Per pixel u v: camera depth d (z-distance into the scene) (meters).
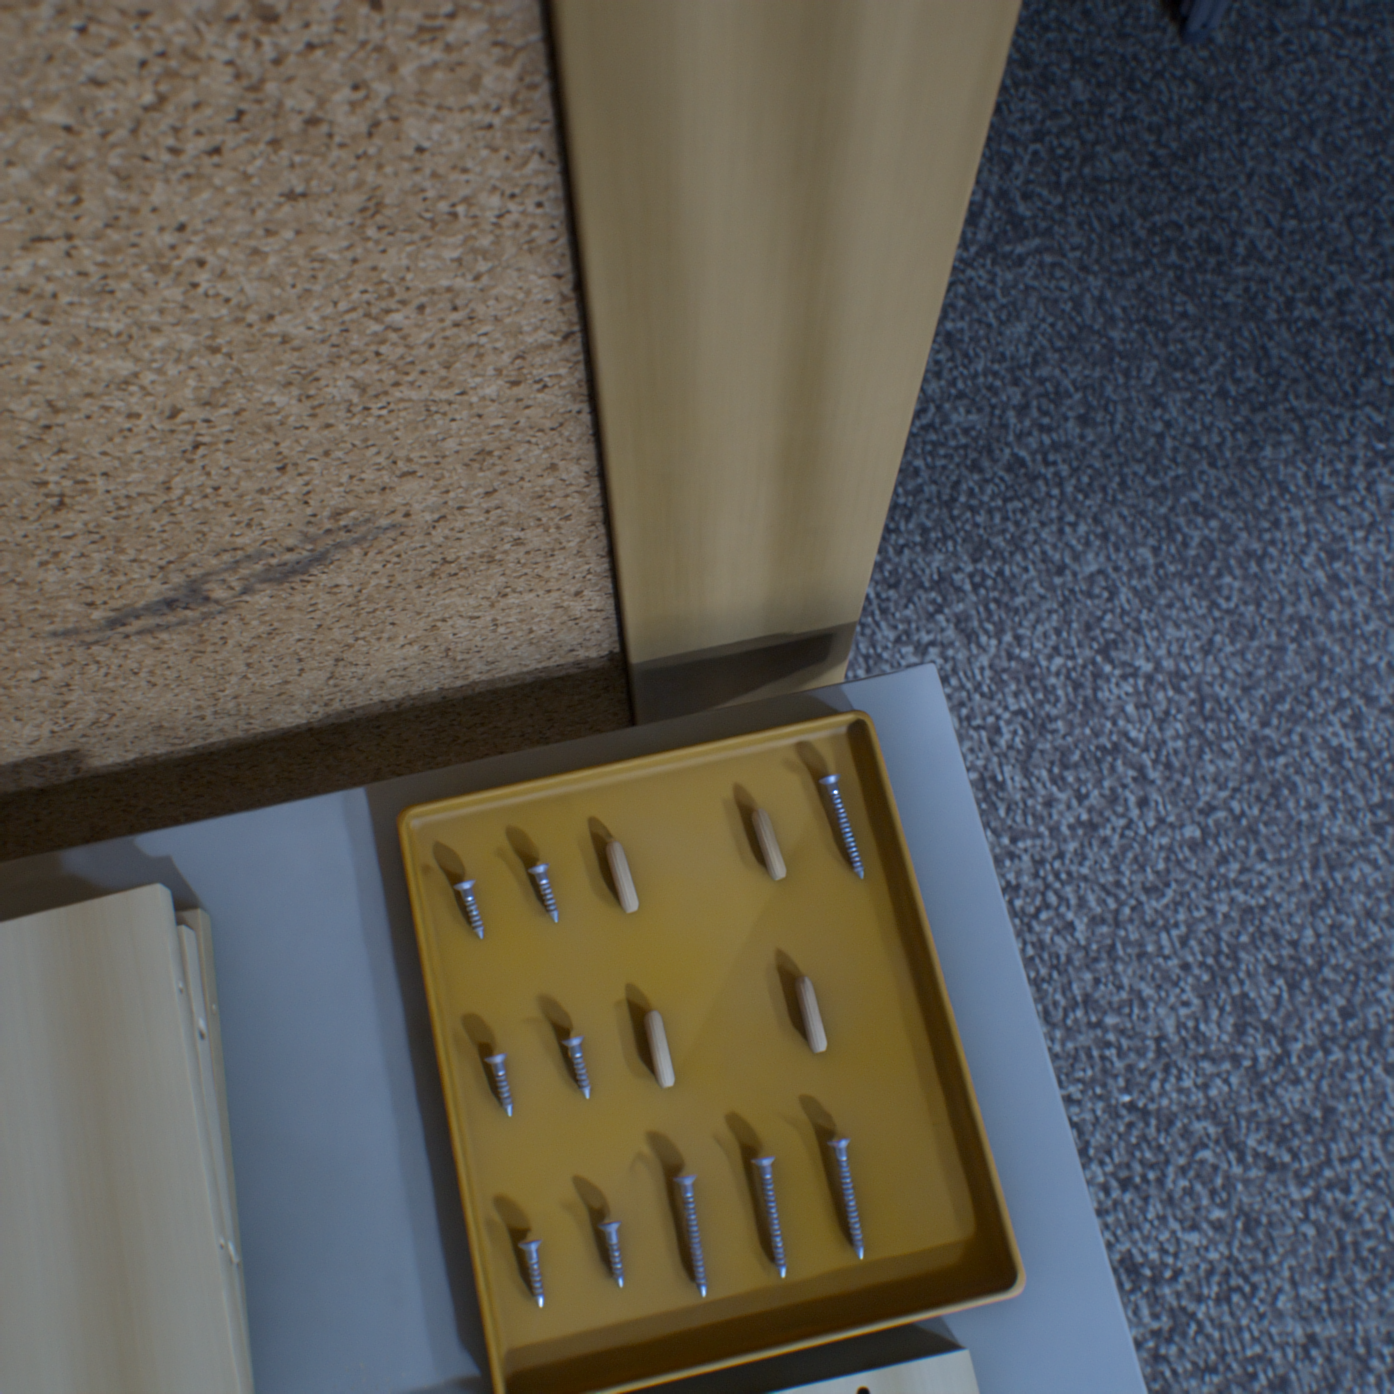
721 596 0.557
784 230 0.360
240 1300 0.509
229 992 0.553
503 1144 0.534
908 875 0.555
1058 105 1.611
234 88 0.292
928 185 0.356
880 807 0.571
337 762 0.652
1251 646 1.427
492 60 0.300
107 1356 0.483
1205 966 1.336
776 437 0.454
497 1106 0.538
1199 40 1.631
